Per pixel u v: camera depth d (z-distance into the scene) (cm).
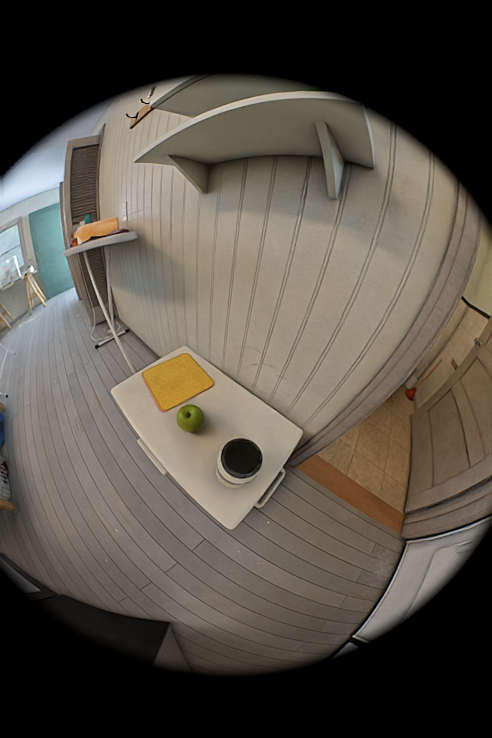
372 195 12.2
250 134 9.7
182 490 65.1
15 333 133.3
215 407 54.1
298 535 52.7
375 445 84.8
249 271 40.7
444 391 65.0
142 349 126.0
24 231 85.5
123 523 48.9
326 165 10.6
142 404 51.6
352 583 27.5
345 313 30.5
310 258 29.0
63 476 54.1
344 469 75.1
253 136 10.2
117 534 44.4
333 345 36.4
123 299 119.3
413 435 85.1
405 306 20.2
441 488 31.6
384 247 17.4
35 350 113.0
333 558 41.5
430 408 77.1
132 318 124.5
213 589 34.0
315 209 21.4
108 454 69.7
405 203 8.7
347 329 32.0
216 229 38.3
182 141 11.6
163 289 72.1
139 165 32.2
